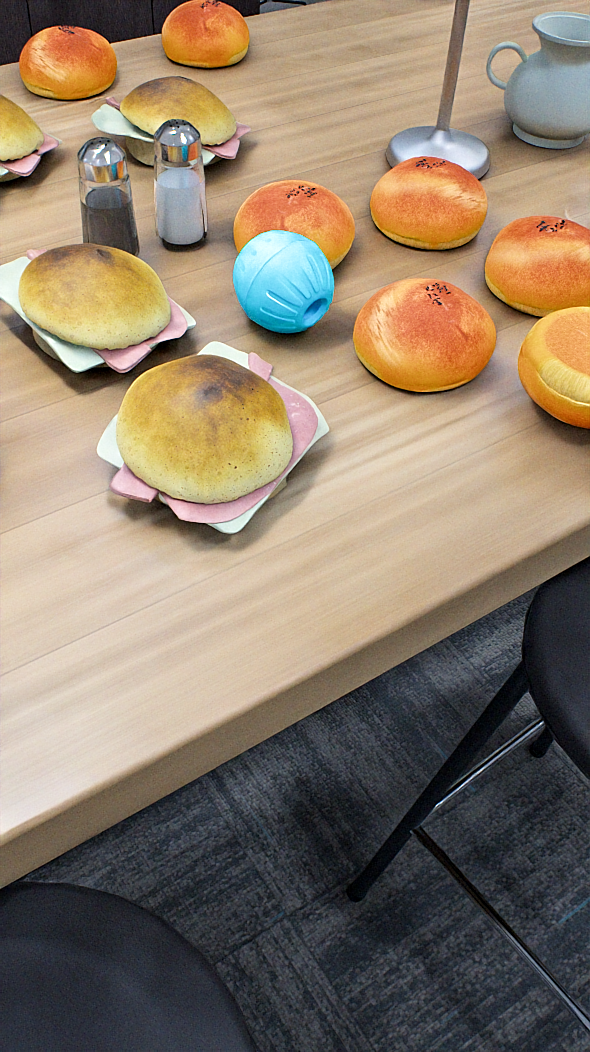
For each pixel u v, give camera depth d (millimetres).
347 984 1245
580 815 1423
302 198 712
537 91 861
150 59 1005
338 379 647
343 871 1349
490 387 648
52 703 465
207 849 1363
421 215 741
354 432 610
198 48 971
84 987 617
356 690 1557
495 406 634
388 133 907
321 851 1368
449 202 740
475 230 761
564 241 687
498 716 935
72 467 578
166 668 482
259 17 1102
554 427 622
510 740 1226
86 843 1361
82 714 461
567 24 875
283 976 1249
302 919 1301
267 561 533
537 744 1458
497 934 1297
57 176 823
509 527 559
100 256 619
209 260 741
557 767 1476
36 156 801
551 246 685
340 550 541
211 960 1259
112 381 635
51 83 909
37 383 631
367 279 732
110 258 622
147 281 636
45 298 605
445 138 842
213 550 537
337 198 731
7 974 621
